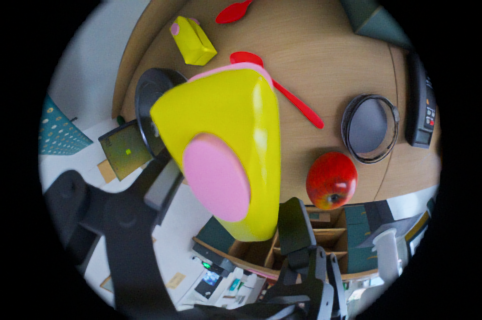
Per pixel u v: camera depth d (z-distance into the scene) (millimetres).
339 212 971
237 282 1668
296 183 185
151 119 219
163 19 118
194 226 1168
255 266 701
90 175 365
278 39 102
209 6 98
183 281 785
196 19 118
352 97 93
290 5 66
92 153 395
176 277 737
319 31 74
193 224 1162
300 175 175
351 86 88
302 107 126
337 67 87
